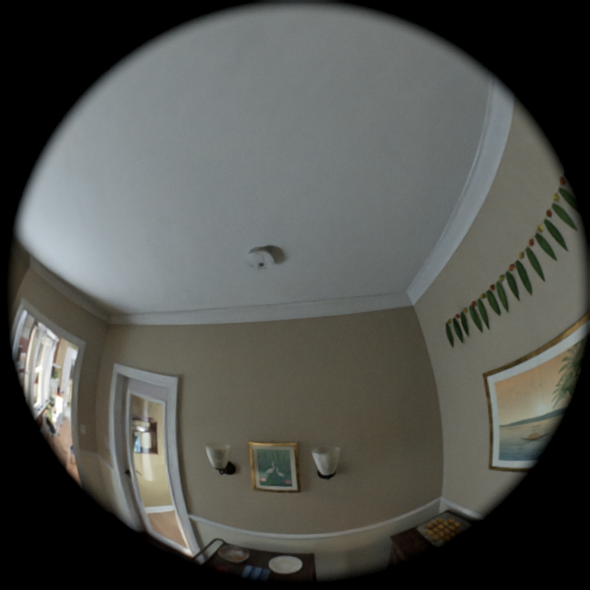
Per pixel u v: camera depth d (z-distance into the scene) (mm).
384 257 929
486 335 529
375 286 1173
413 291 1194
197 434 818
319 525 413
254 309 1284
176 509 386
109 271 783
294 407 947
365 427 833
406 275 1084
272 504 541
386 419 841
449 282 829
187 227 670
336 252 887
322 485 627
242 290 1112
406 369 1007
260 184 563
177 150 382
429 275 996
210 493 547
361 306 1275
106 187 364
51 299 545
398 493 492
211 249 801
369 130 391
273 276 1018
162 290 1039
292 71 225
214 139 389
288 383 1036
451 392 729
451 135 318
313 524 423
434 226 725
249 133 396
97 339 1092
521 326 312
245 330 1256
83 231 464
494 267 474
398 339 1134
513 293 361
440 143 365
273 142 434
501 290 433
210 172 489
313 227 750
